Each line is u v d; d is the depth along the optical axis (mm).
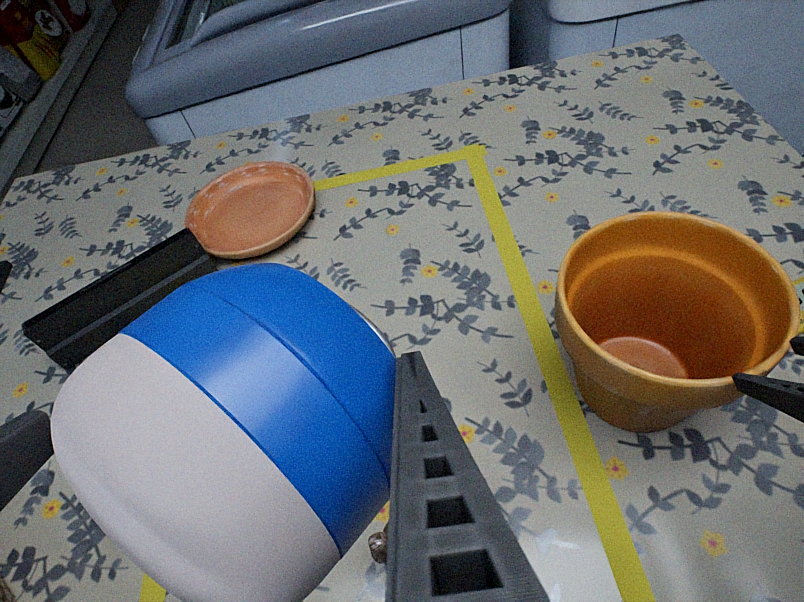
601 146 619
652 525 368
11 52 2374
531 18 888
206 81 820
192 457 81
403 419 75
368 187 643
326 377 93
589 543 368
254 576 85
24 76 2337
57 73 2503
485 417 438
